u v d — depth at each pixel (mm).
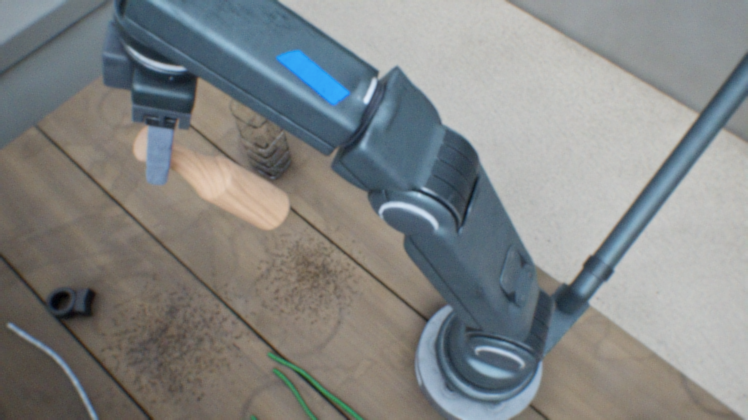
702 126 571
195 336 733
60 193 826
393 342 730
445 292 427
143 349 726
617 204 1714
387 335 734
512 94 1895
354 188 829
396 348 726
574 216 1696
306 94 288
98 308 750
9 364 718
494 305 418
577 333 734
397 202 339
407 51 1977
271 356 718
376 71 318
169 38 279
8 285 764
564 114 1859
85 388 705
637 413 691
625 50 1878
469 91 1901
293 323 741
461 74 1932
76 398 699
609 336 733
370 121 306
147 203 818
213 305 752
